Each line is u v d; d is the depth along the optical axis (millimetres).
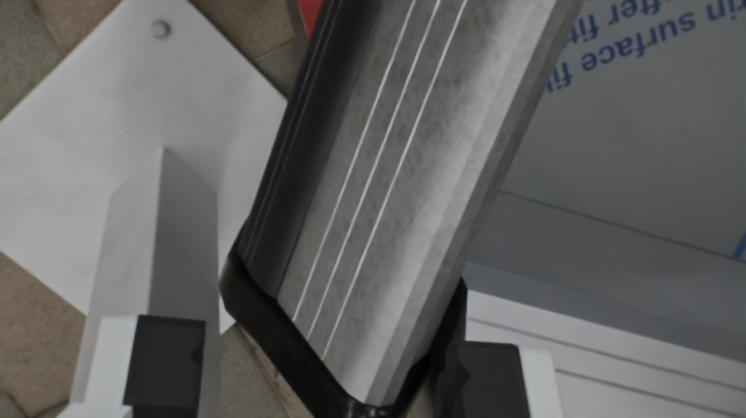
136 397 138
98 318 1085
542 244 565
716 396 499
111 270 1165
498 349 153
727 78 606
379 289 416
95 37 1300
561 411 146
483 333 467
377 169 421
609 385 480
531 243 561
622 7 578
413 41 408
